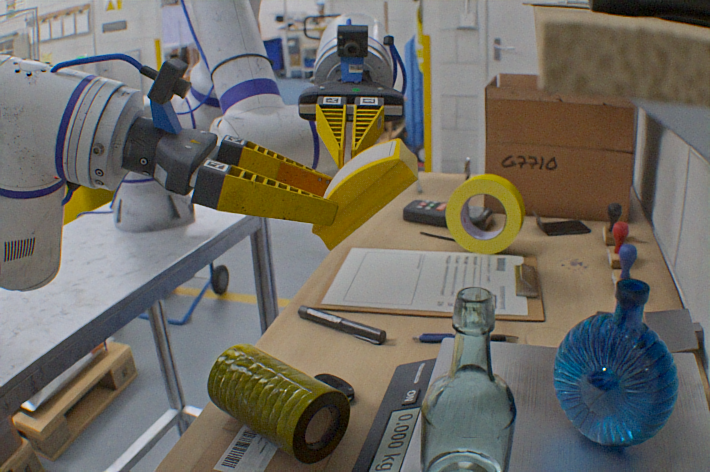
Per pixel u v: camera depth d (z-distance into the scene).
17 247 0.511
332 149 0.596
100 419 2.002
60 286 1.066
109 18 6.744
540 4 0.676
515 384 0.592
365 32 0.663
